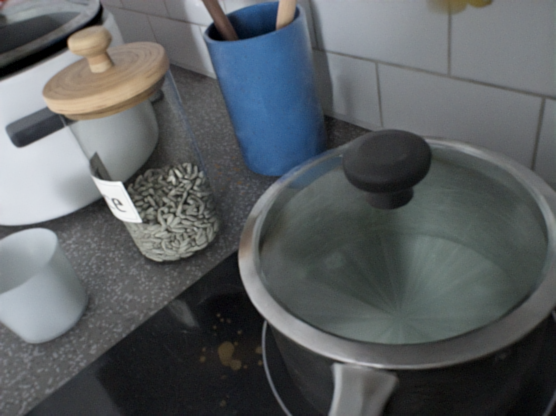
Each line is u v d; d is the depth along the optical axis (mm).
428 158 209
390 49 413
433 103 412
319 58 489
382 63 429
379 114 470
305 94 418
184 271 388
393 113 455
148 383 307
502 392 222
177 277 384
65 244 451
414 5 371
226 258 380
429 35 376
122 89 296
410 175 204
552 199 233
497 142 385
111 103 297
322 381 229
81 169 446
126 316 364
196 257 398
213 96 630
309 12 462
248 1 524
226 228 418
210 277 368
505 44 334
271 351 305
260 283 231
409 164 206
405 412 218
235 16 439
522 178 249
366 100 472
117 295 383
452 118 405
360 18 419
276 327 213
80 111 298
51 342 360
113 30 461
